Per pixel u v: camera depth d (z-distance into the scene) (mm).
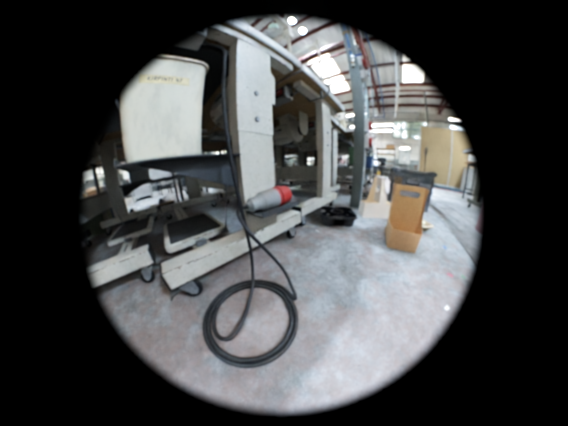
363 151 799
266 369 149
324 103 620
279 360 165
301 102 666
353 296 284
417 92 3370
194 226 478
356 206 956
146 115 139
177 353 148
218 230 454
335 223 724
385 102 5222
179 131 195
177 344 166
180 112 182
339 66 3604
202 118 738
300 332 216
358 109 711
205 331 203
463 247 329
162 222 856
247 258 465
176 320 217
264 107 318
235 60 215
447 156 2335
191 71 158
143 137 150
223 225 487
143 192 2410
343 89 5195
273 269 408
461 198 1371
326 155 741
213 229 454
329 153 769
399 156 5990
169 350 148
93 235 562
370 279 326
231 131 304
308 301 289
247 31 179
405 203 448
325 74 4330
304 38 2396
